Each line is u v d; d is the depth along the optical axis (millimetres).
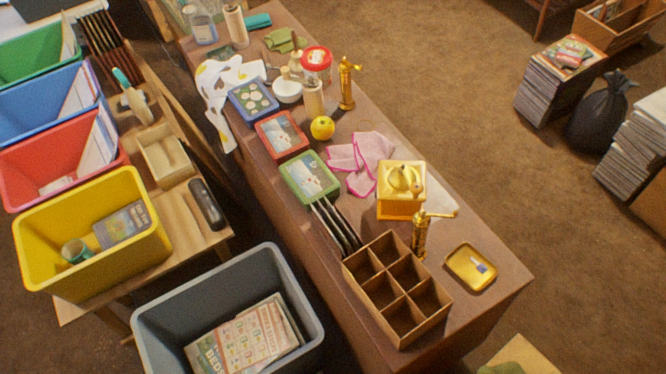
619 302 1954
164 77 2935
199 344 1848
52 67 1889
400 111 2629
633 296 1963
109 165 1583
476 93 2660
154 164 1839
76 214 1591
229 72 1683
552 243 2122
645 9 2619
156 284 2160
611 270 2032
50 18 2109
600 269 2038
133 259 1503
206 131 2658
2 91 1861
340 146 1507
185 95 2832
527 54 2800
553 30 2898
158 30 3170
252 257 1710
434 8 3105
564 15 2967
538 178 2317
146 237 1451
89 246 1652
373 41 2971
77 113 1733
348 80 1506
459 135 2503
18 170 1715
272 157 1491
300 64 1723
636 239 2101
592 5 2581
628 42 2632
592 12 2602
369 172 1427
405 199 1256
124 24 3268
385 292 1240
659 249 2067
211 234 1648
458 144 2470
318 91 1459
